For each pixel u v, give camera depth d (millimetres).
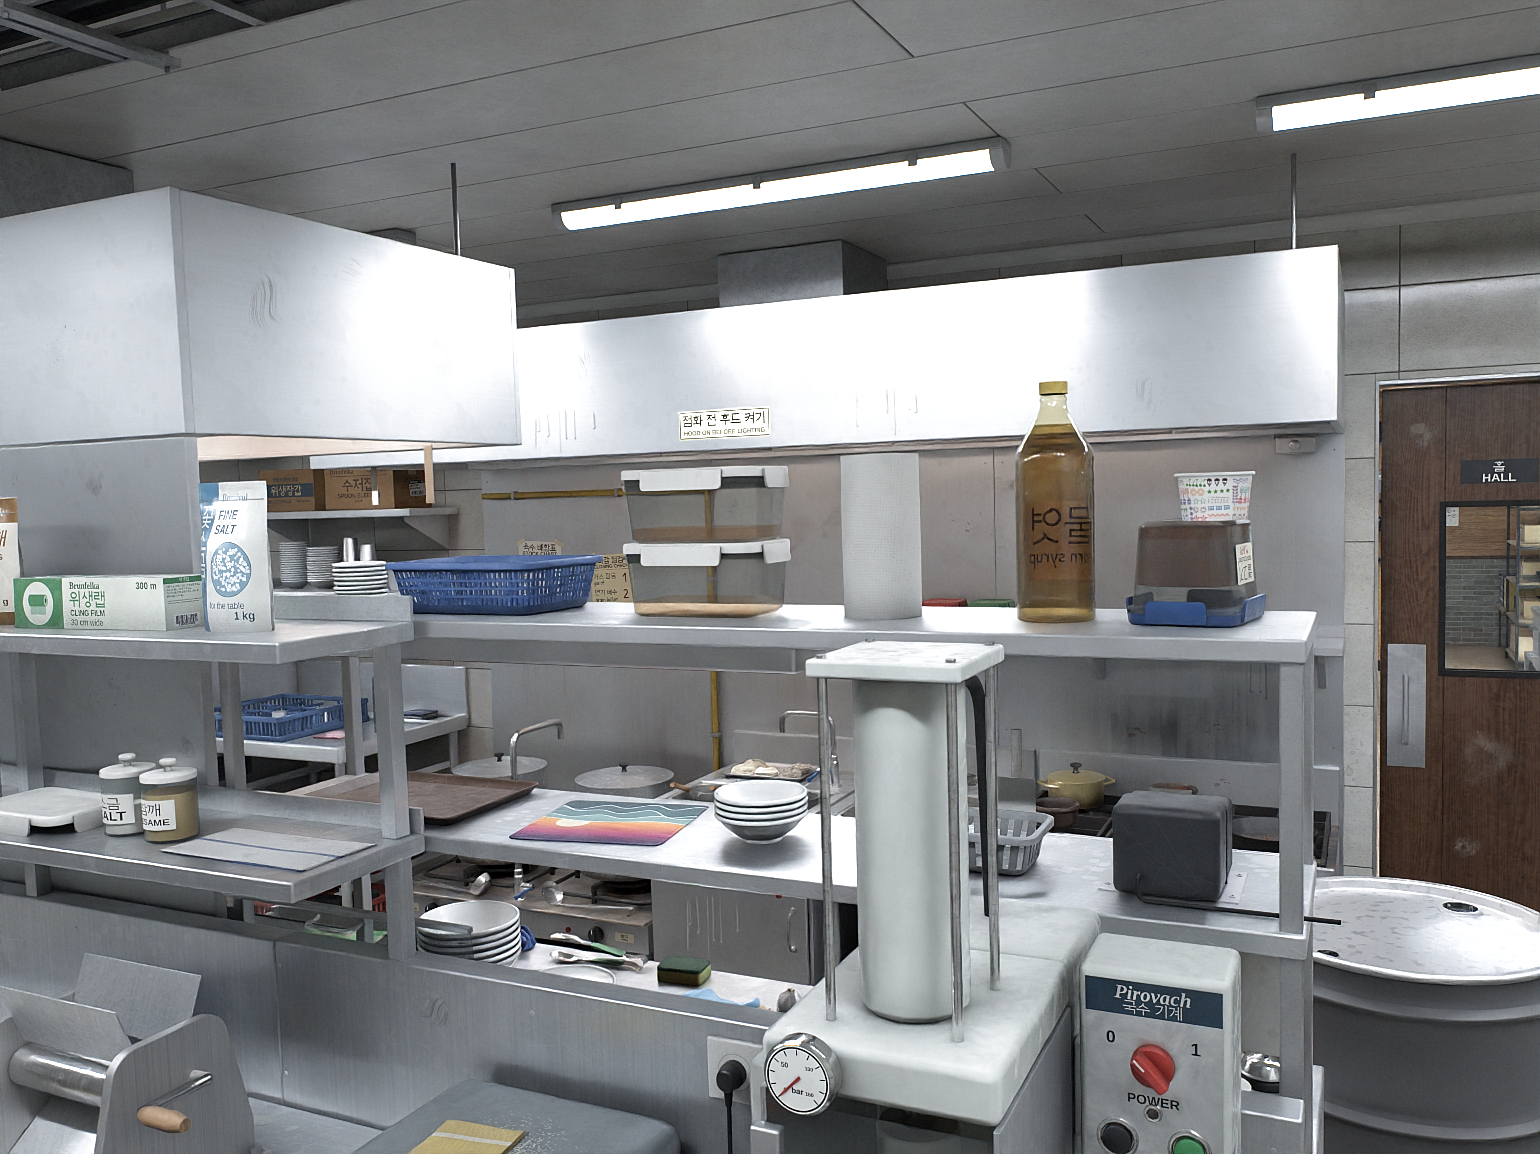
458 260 2725
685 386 3670
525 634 1841
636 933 4224
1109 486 4080
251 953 2038
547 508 5043
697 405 3658
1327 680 3844
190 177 2922
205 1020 1780
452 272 2707
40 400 2248
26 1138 1806
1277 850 3339
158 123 2509
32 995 1743
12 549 2050
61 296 2201
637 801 2128
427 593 2007
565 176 3013
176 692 2155
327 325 2383
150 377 2121
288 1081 2024
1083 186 3271
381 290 2513
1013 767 4152
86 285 2171
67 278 2191
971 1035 1091
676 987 2457
